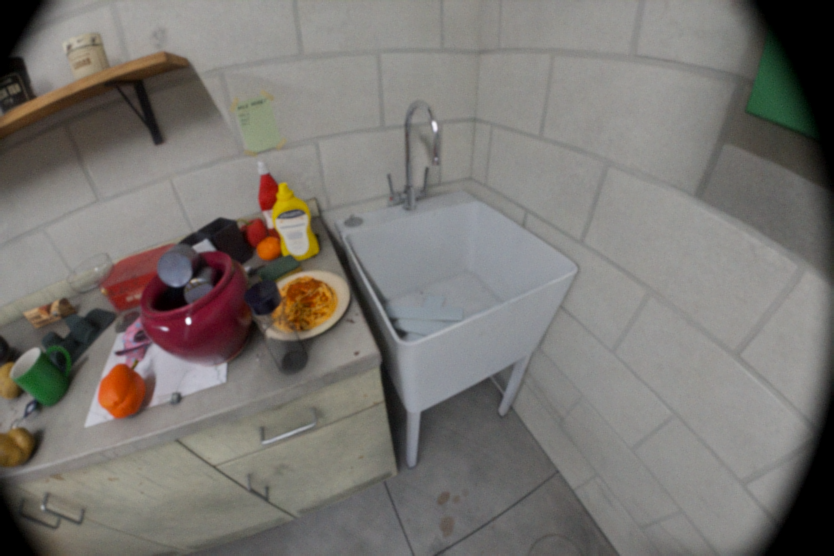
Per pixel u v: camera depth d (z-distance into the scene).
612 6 0.419
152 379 0.433
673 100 0.395
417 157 0.968
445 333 0.568
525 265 0.894
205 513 0.610
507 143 0.864
